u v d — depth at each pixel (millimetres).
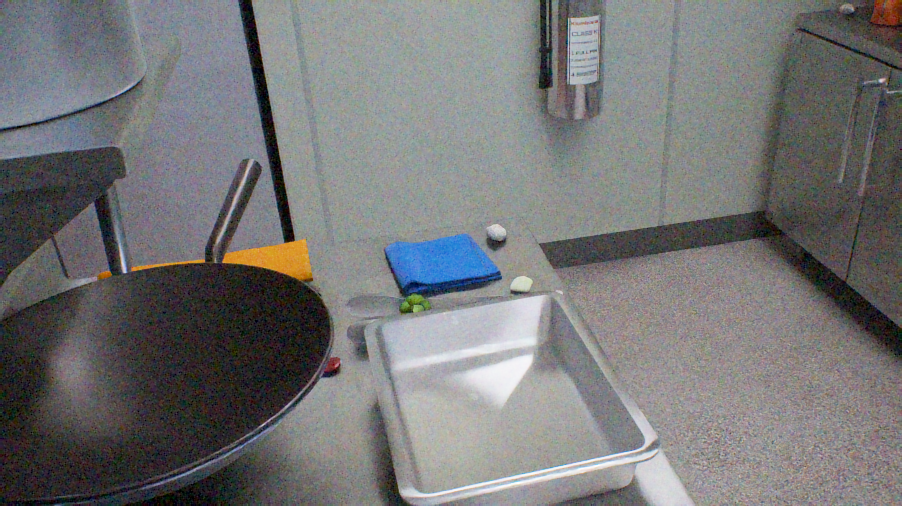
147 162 2525
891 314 2282
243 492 846
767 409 2224
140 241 2648
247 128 2532
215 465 699
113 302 974
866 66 2235
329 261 1277
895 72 2125
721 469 2038
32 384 885
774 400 2255
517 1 2459
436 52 2489
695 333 2558
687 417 2216
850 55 2295
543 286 1171
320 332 862
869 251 2338
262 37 2368
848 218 2412
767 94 2780
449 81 2542
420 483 838
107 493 640
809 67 2495
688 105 2743
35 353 908
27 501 637
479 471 851
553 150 2728
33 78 787
